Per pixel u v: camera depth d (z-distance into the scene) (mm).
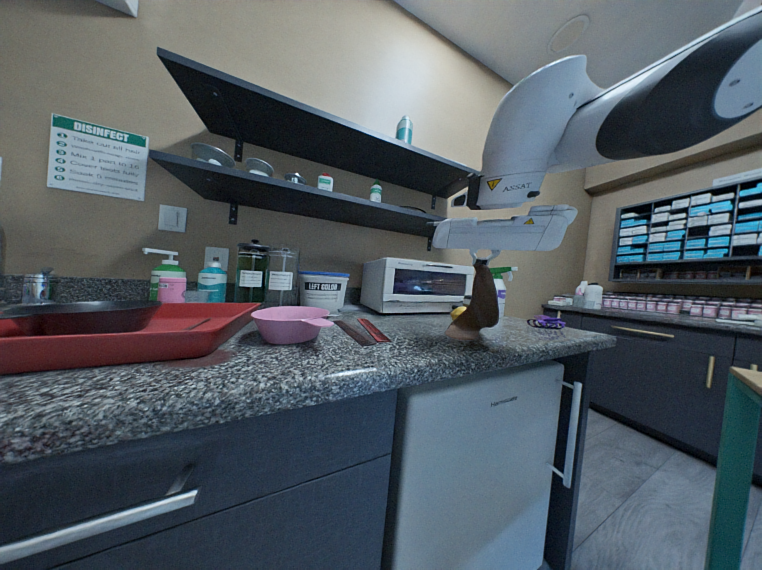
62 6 488
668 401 886
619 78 1081
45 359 168
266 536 197
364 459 236
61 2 487
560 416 494
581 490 679
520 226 284
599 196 1539
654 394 923
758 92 132
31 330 217
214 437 175
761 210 945
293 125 565
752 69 125
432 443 310
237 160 642
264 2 651
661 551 528
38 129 483
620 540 547
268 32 660
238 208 653
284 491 202
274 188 515
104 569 152
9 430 113
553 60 1013
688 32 879
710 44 130
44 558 139
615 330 1055
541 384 424
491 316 348
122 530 154
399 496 299
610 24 866
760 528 594
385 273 525
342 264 802
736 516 314
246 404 158
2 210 469
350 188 798
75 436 122
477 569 372
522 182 236
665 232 1165
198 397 149
